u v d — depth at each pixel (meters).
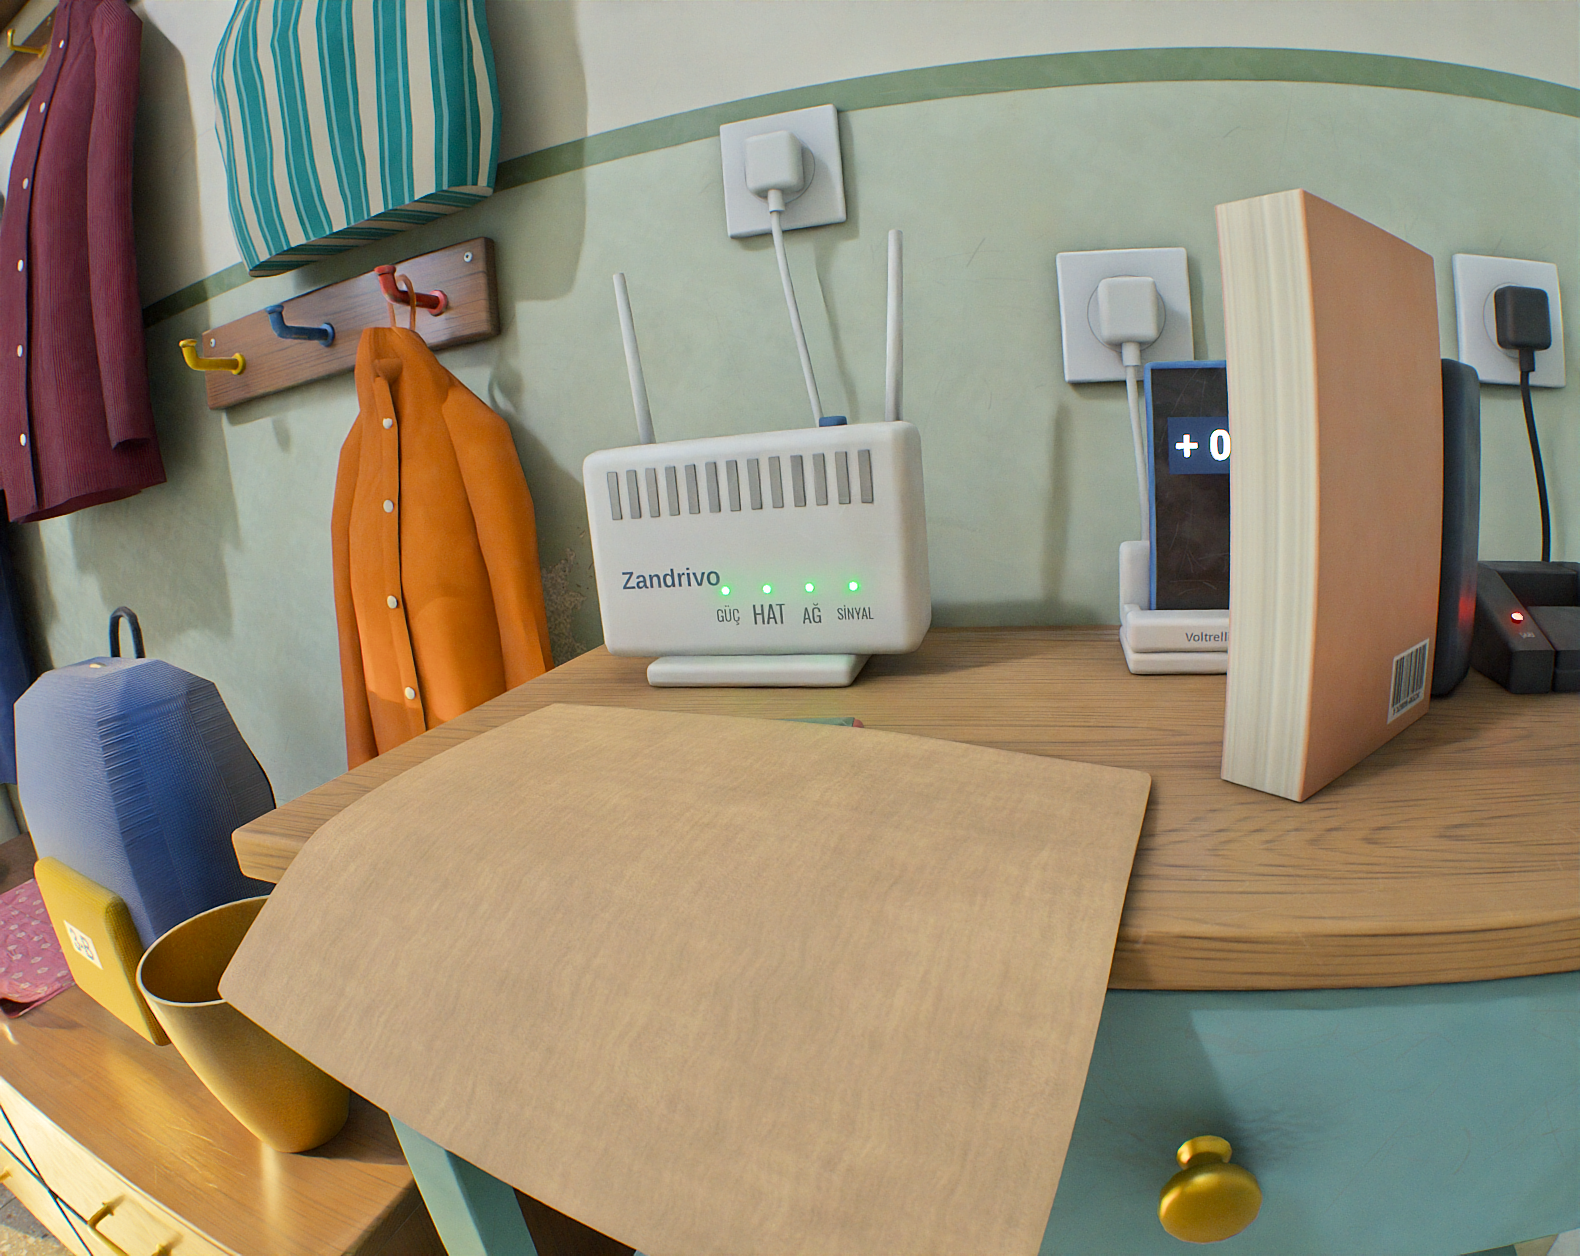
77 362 0.646
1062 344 0.521
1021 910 0.217
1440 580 0.331
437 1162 0.365
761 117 0.526
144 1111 0.521
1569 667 0.321
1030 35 0.471
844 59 0.509
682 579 0.477
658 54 0.542
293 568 0.758
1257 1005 0.211
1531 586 0.377
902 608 0.447
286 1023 0.241
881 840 0.254
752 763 0.312
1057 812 0.262
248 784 0.619
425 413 0.578
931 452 0.563
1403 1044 0.200
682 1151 0.196
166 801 0.551
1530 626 0.341
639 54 0.546
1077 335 0.507
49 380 0.645
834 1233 0.178
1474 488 0.328
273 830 0.311
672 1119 0.201
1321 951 0.195
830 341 0.564
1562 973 0.180
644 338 0.601
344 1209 0.456
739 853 0.256
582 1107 0.208
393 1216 0.463
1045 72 0.476
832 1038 0.205
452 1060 0.223
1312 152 0.439
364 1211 0.456
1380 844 0.227
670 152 0.560
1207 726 0.346
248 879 0.613
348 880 0.275
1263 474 0.254
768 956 0.224
